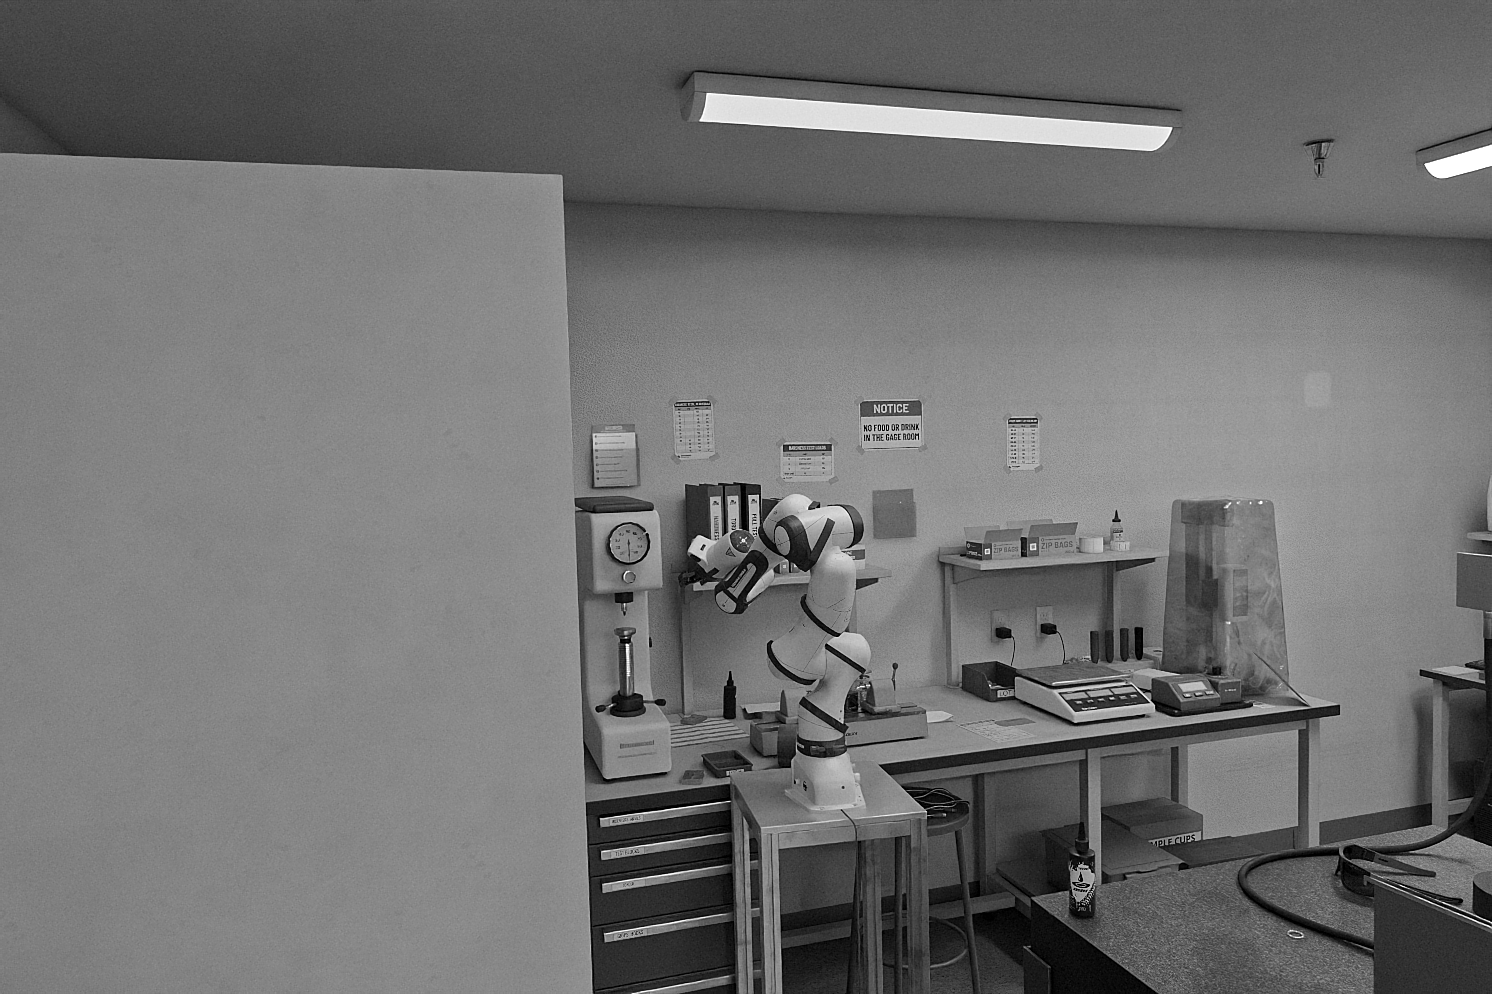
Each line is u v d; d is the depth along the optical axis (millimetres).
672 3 1791
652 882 2638
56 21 1794
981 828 3695
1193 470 3993
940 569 3689
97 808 1249
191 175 1244
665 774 2774
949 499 3687
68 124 2350
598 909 2634
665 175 2948
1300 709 3238
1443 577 4398
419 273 1317
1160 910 1691
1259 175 3144
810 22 1889
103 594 1240
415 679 1339
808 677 2442
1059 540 3535
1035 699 3293
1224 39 2029
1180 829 3685
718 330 3407
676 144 2643
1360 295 4196
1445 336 4340
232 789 1288
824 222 3499
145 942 1270
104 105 2230
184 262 1246
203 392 1258
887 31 1942
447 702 1351
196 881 1282
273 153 2623
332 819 1320
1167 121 2456
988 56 2085
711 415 3412
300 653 1301
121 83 2101
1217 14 1905
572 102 2295
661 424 3364
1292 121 2592
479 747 1364
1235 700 3270
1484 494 4446
